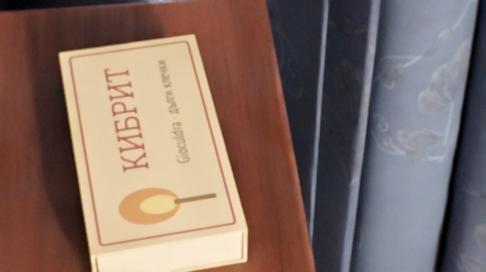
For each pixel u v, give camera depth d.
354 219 0.764
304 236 0.457
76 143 0.460
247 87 0.511
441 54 0.667
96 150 0.457
